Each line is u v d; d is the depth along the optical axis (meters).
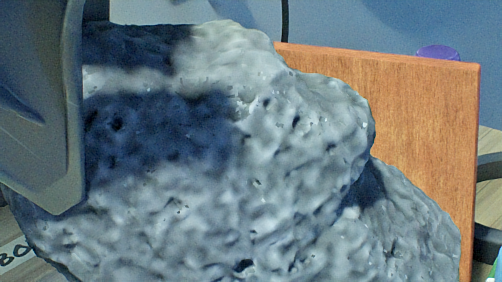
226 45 0.341
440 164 0.675
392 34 1.318
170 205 0.328
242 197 0.331
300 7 1.156
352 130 0.340
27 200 0.335
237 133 0.326
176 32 0.349
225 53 0.336
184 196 0.326
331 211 0.346
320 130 0.335
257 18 1.103
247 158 0.329
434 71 0.649
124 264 0.340
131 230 0.332
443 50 0.756
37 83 0.296
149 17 0.980
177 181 0.324
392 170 0.397
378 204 0.369
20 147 0.311
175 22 1.009
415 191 0.398
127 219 0.331
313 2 1.172
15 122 0.305
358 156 0.345
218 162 0.325
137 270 0.340
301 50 0.676
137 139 0.322
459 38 1.457
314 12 1.178
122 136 0.321
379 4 1.278
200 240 0.331
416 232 0.376
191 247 0.333
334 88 0.353
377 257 0.359
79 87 0.294
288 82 0.334
